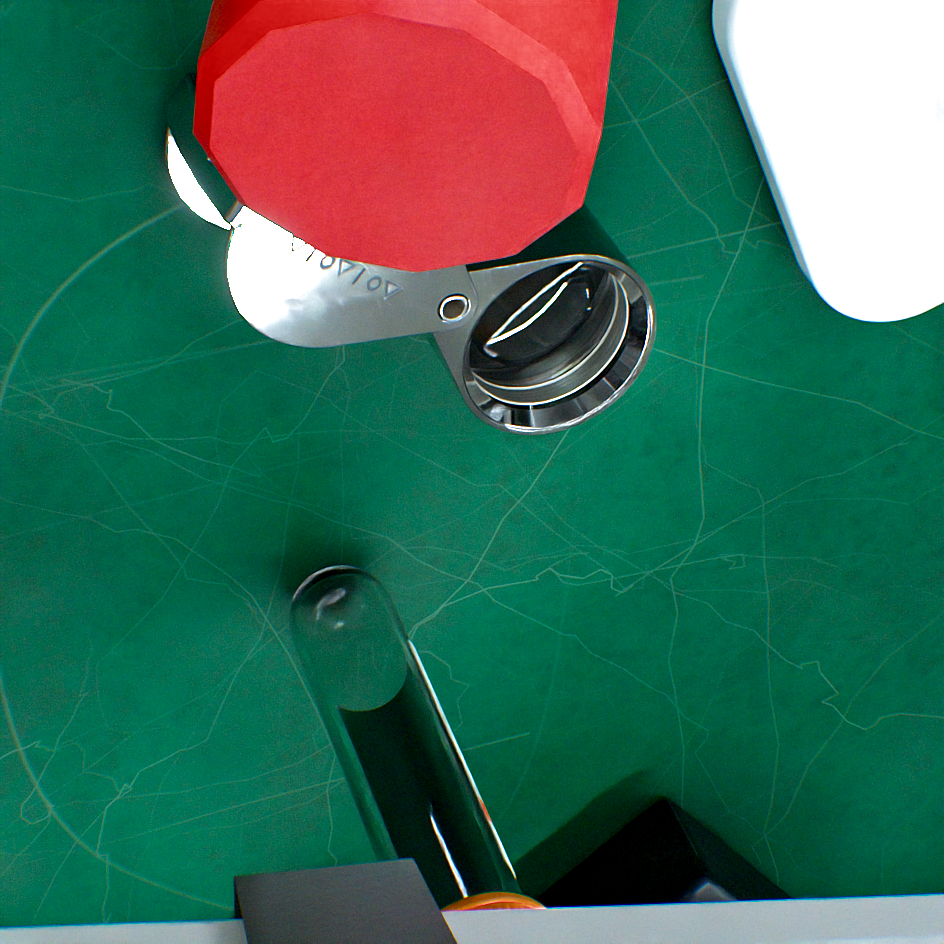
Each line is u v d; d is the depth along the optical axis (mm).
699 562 325
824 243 291
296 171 117
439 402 298
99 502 291
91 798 317
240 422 291
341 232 120
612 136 283
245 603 306
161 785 319
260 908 93
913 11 276
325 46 110
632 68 279
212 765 320
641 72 280
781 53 274
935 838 371
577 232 269
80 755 313
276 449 295
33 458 285
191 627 306
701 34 279
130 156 267
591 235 269
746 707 343
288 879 97
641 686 335
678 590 327
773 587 331
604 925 93
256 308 252
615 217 290
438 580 314
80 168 266
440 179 116
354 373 292
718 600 330
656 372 305
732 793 352
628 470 312
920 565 337
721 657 336
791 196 286
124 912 330
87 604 299
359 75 111
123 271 275
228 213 244
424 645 319
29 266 271
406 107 112
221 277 279
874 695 349
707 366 307
